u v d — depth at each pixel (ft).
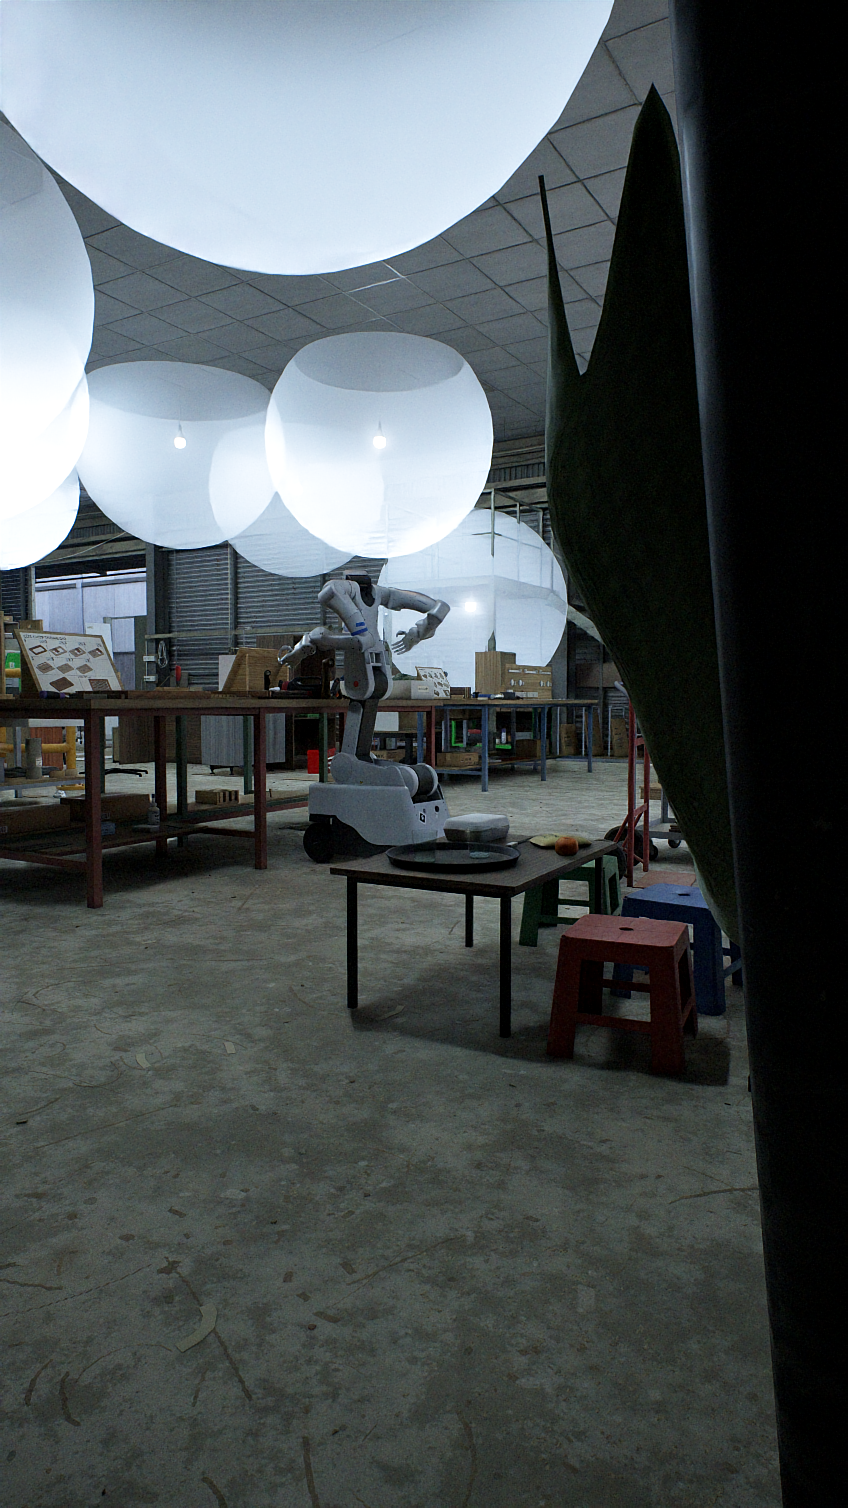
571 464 0.780
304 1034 7.137
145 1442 3.213
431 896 12.162
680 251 0.747
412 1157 5.216
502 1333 3.766
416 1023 7.380
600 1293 4.019
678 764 1.417
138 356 31.564
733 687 0.541
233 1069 6.460
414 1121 5.662
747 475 0.467
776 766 0.537
